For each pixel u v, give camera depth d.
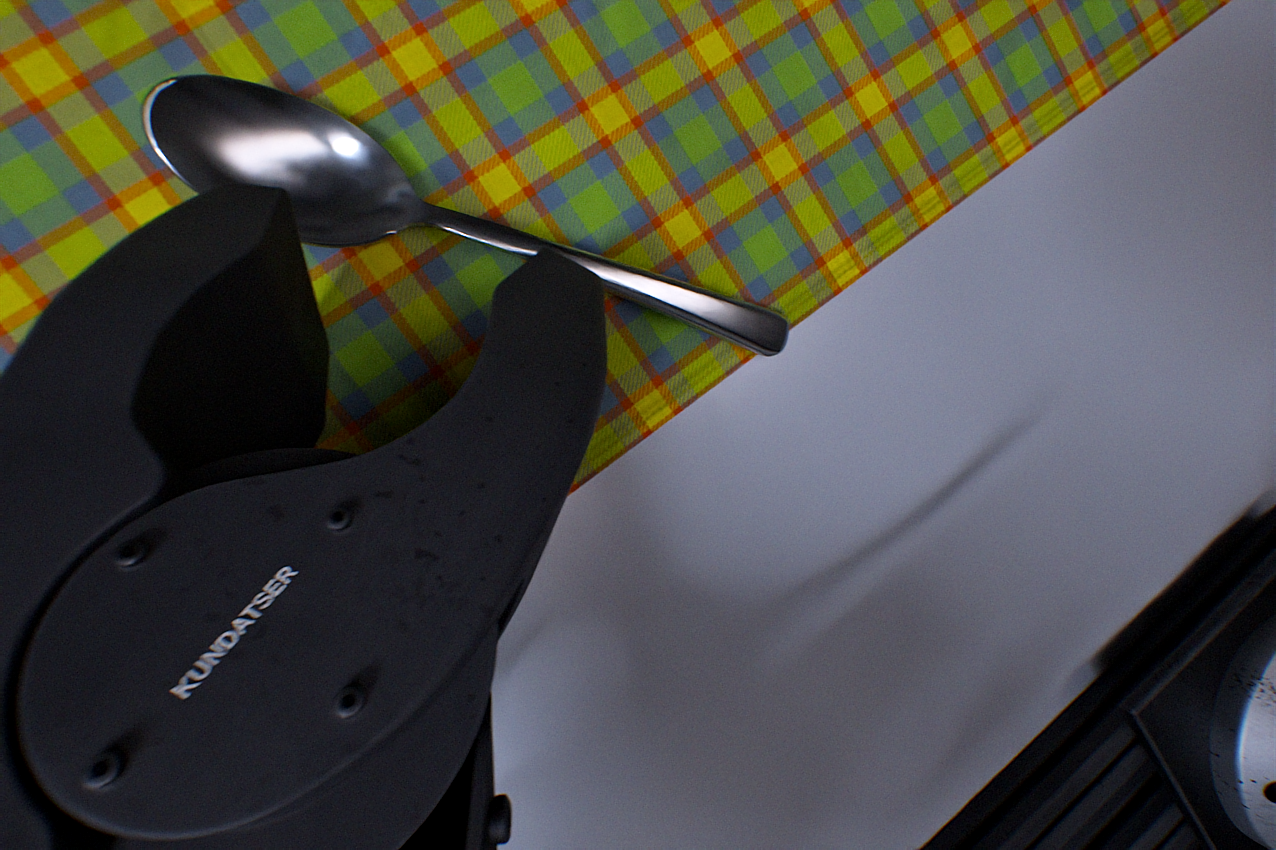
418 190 0.181
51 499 0.072
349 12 0.175
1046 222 0.232
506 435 0.093
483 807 0.084
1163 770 0.223
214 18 0.167
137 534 0.072
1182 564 0.253
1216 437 0.255
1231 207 0.252
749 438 0.208
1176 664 0.222
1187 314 0.249
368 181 0.175
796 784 0.217
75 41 0.160
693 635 0.206
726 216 0.202
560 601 0.196
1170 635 0.243
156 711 0.063
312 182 0.172
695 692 0.207
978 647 0.232
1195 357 0.251
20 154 0.159
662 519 0.202
